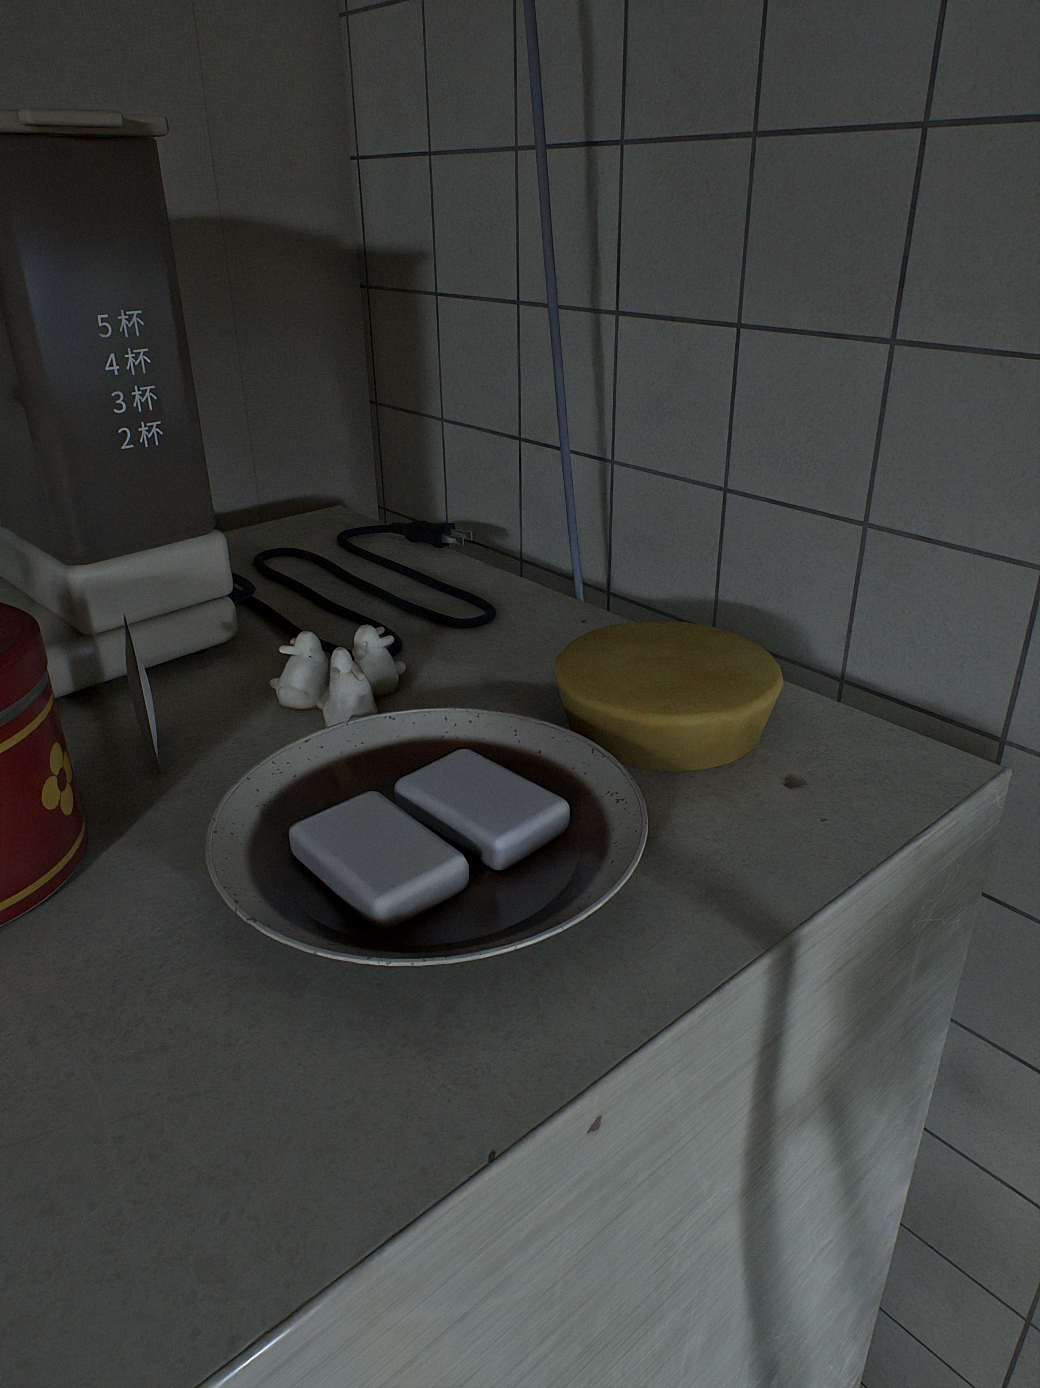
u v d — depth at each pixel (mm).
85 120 412
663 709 427
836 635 600
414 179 768
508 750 429
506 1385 310
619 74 596
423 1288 259
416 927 337
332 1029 309
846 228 518
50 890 365
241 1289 236
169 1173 264
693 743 430
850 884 369
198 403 806
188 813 417
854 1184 490
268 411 849
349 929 336
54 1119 280
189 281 769
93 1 667
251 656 557
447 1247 261
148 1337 226
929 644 554
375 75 766
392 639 504
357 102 793
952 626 540
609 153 619
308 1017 313
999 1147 623
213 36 723
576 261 667
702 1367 429
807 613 611
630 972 329
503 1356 302
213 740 472
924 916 426
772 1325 477
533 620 597
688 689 440
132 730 483
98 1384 218
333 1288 236
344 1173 263
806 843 391
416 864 344
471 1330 284
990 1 437
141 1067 296
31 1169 266
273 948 342
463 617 603
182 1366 221
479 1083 289
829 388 553
